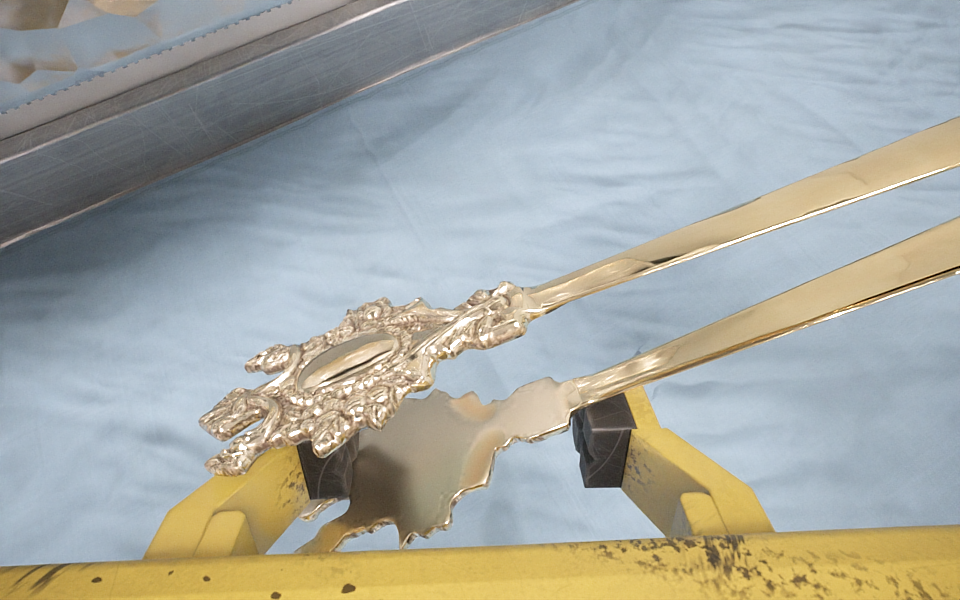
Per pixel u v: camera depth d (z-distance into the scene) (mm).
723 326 118
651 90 416
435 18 421
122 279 370
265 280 361
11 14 127
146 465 310
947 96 393
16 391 337
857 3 446
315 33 385
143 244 382
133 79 370
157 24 143
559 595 73
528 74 433
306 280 359
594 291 101
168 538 89
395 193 386
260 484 103
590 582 74
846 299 110
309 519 121
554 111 413
